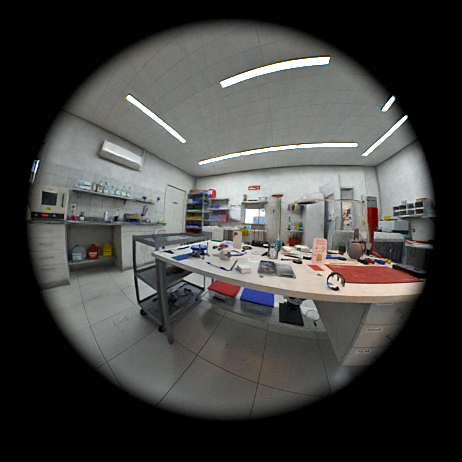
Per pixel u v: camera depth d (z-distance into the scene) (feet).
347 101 2.609
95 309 2.118
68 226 3.320
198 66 2.319
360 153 5.247
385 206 5.297
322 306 1.716
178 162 9.334
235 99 3.707
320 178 7.905
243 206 10.558
